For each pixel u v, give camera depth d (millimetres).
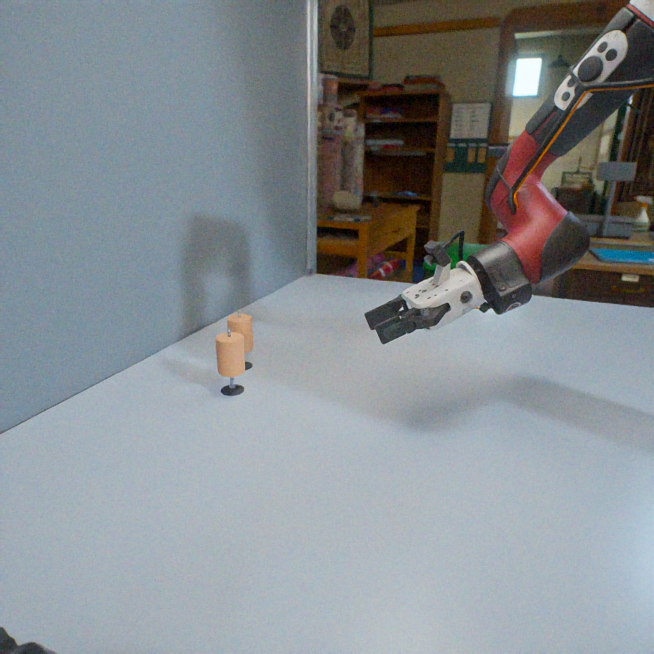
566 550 533
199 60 1056
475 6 4217
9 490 615
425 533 554
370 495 615
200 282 1167
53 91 747
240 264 1327
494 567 509
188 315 1140
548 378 952
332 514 582
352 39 4438
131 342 976
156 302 1030
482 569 507
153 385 900
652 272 2133
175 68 990
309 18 1494
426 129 4620
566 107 673
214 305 1236
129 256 940
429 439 740
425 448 717
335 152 3271
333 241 2816
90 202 838
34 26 706
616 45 631
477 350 1086
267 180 1406
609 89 637
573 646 428
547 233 719
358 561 515
